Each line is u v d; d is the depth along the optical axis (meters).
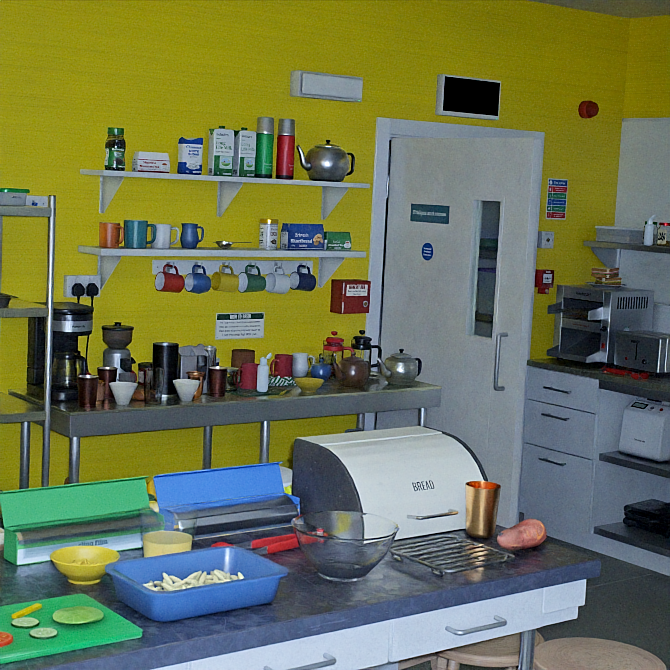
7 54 4.906
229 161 5.391
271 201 5.700
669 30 6.731
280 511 2.836
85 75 5.105
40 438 5.175
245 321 5.692
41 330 4.946
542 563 2.675
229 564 2.463
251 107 5.581
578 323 6.663
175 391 5.100
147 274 5.375
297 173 5.765
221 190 5.522
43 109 5.018
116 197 5.249
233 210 5.588
